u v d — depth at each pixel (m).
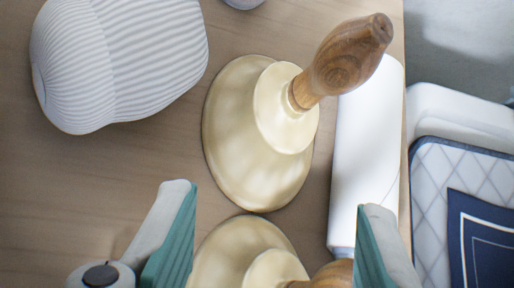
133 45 0.320
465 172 0.517
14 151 0.330
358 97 0.382
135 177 0.350
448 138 0.537
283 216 0.378
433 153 0.510
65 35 0.311
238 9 0.408
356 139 0.371
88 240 0.331
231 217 0.365
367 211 0.194
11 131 0.333
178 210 0.182
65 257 0.325
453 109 0.540
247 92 0.350
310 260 0.376
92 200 0.338
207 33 0.395
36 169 0.332
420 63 0.697
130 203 0.345
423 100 0.530
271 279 0.304
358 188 0.359
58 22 0.314
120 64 0.317
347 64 0.263
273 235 0.360
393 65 0.391
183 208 0.184
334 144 0.392
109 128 0.353
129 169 0.350
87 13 0.321
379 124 0.373
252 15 0.412
